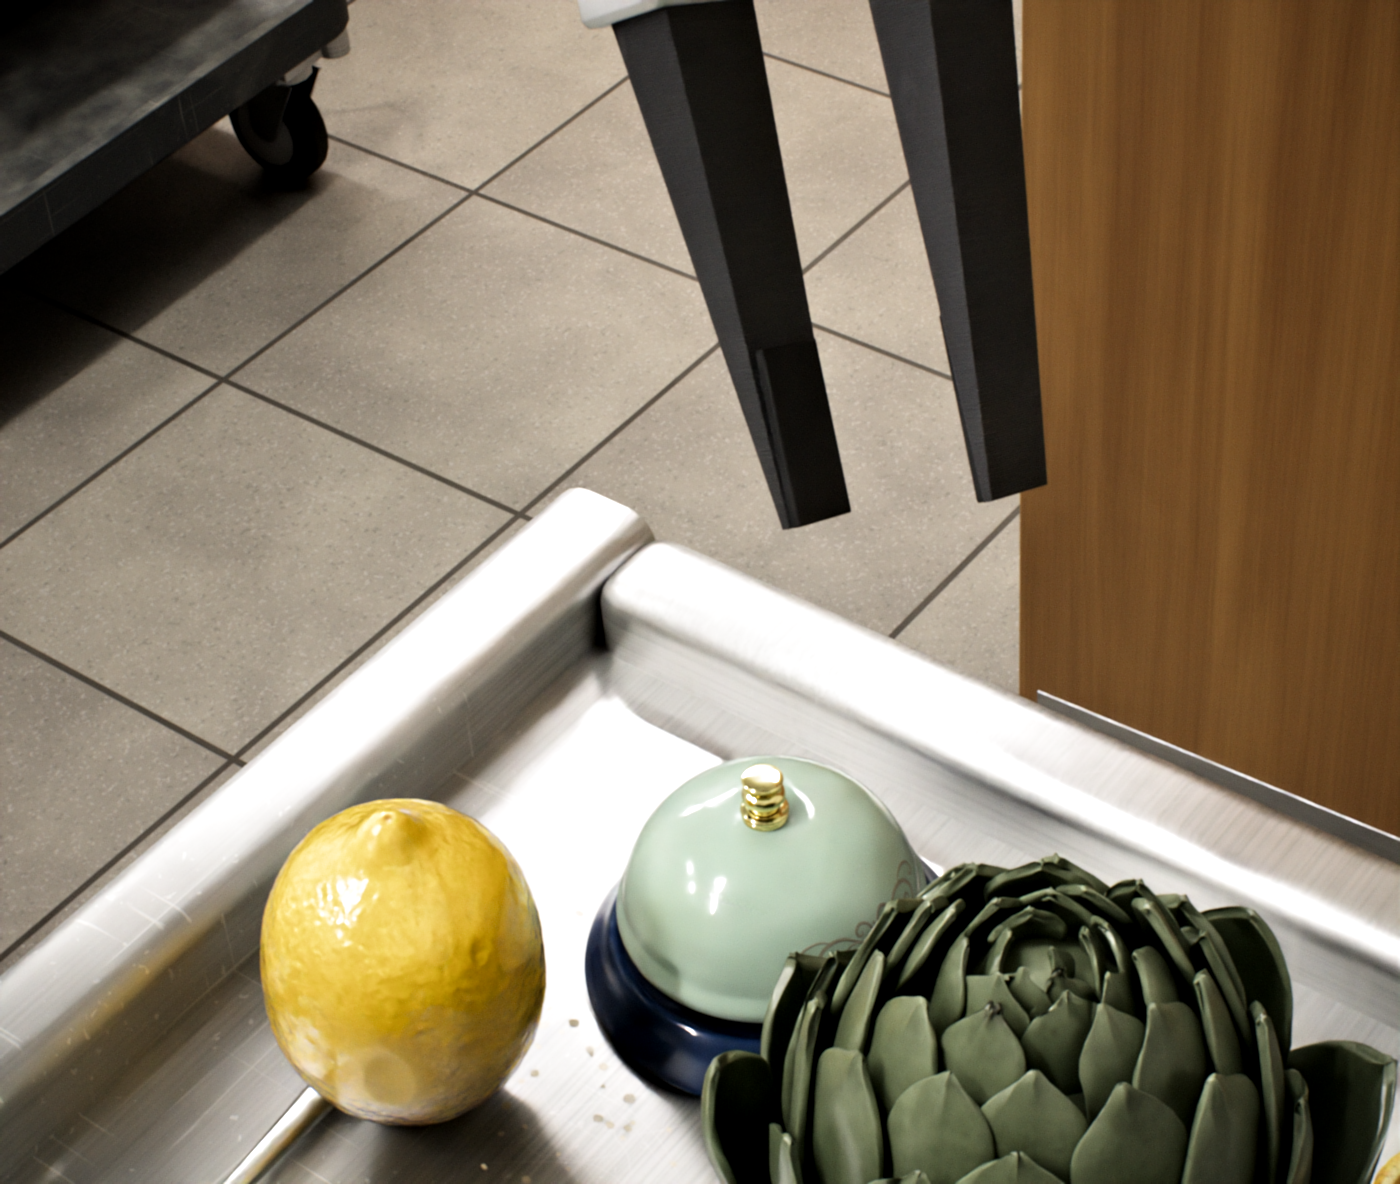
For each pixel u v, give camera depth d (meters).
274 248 2.432
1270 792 1.406
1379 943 0.622
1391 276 1.186
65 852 1.932
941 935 0.514
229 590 2.116
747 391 0.525
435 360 2.303
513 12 2.687
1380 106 1.142
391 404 2.265
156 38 2.354
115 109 2.279
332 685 2.034
